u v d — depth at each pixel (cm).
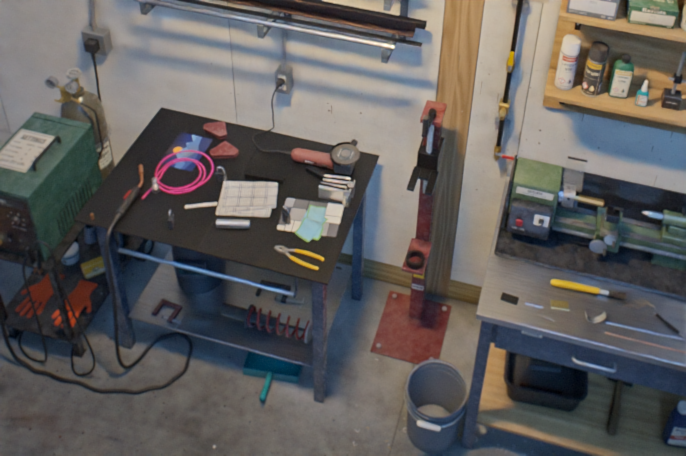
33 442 327.5
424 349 368.9
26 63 379.5
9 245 325.8
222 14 303.1
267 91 350.9
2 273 391.7
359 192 330.6
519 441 338.0
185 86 361.6
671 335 279.2
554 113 319.1
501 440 337.9
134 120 381.6
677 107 288.5
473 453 332.9
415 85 329.0
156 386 347.7
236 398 346.8
